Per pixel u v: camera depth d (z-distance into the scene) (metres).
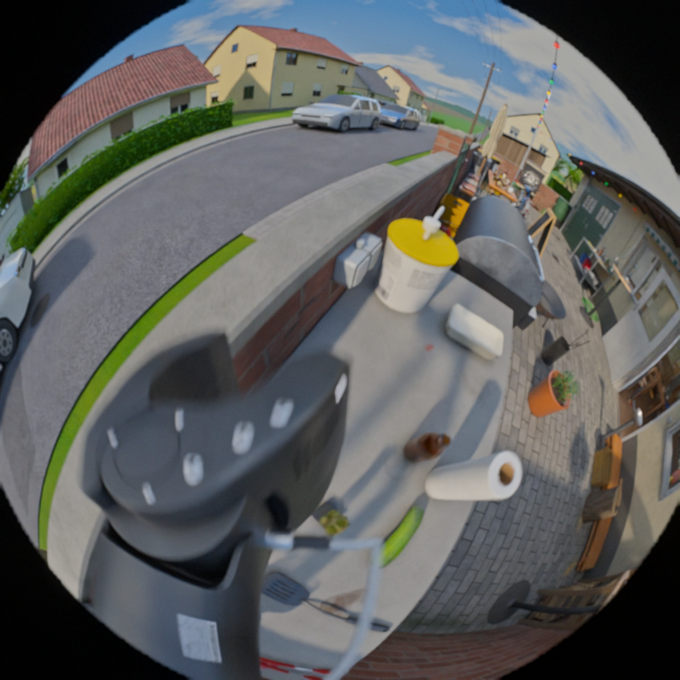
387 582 0.331
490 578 0.804
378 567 0.065
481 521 1.082
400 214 0.876
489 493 0.276
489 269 0.906
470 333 0.701
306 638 0.207
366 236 0.607
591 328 2.512
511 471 0.295
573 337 2.227
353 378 0.595
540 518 1.047
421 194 1.042
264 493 0.065
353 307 0.714
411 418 0.559
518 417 1.521
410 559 0.368
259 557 0.057
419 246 0.579
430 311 0.756
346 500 0.439
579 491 1.136
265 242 0.446
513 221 0.957
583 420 1.569
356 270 0.557
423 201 1.200
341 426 0.119
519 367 1.786
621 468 1.061
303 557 0.353
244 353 0.394
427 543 0.392
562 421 1.541
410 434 0.537
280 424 0.069
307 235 0.474
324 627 0.238
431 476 0.463
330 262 0.529
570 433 1.478
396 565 0.358
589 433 1.488
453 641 0.385
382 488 0.462
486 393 0.624
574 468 1.277
